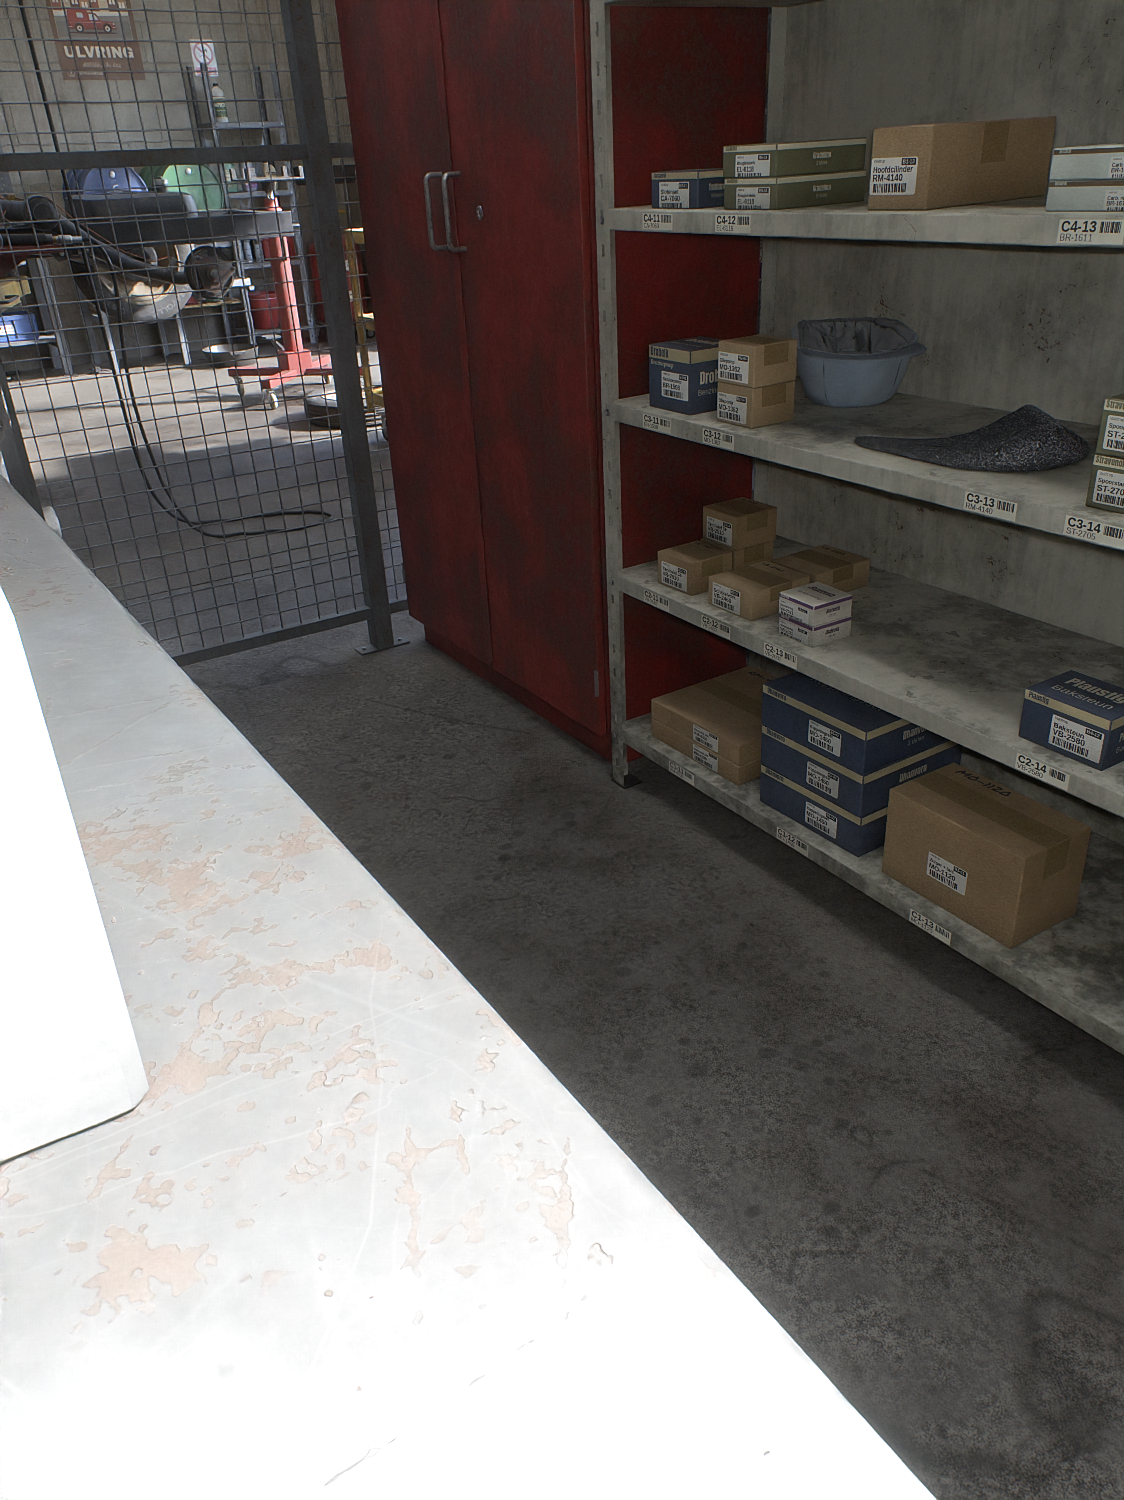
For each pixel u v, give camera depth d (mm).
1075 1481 1103
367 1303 78
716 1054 1626
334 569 3653
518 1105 94
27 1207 87
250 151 2430
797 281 2052
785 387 1749
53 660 185
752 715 2110
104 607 206
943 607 1893
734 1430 70
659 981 1773
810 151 1574
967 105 1683
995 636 1774
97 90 7285
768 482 2265
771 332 2138
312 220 2574
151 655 185
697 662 2412
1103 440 1266
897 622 1845
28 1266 82
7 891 81
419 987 107
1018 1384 1187
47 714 166
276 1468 69
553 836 2163
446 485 2605
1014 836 1581
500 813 2248
